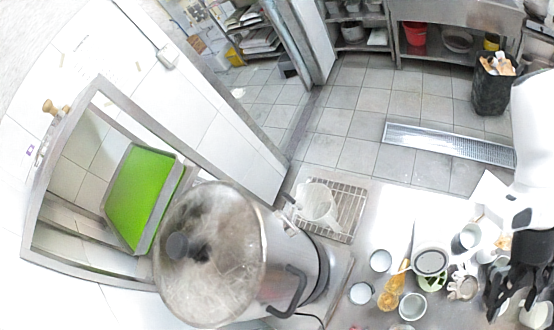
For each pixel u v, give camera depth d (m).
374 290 0.590
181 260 0.301
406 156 1.547
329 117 2.022
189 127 1.068
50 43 0.408
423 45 1.700
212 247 0.291
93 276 0.329
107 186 0.751
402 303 0.524
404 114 1.706
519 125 0.151
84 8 0.470
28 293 0.142
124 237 0.535
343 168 1.734
